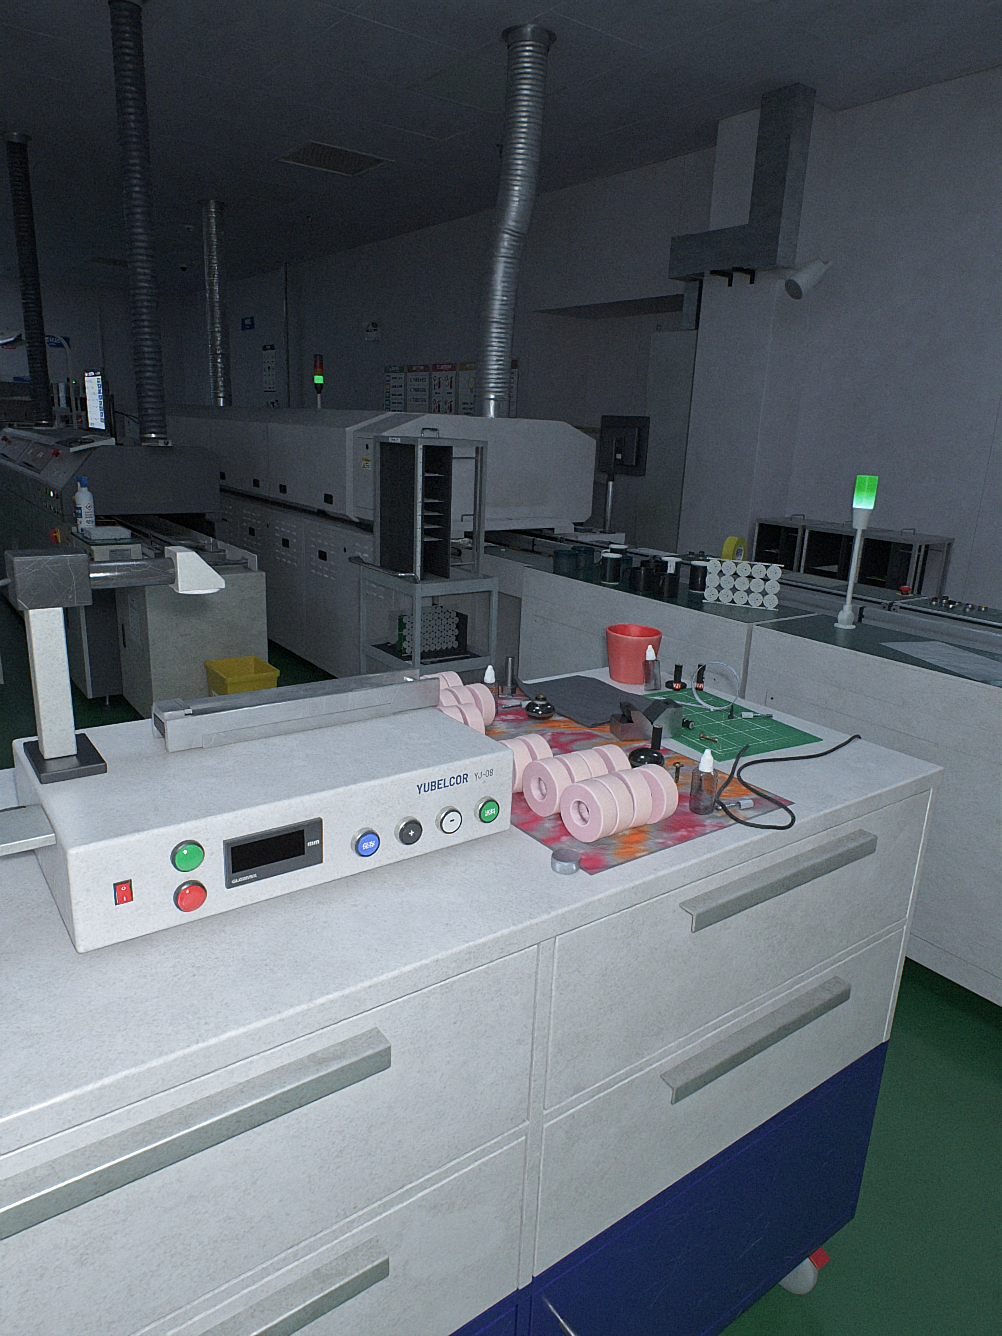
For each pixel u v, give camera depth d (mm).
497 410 4482
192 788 839
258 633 3983
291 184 6875
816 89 4521
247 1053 681
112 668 4223
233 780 862
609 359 7376
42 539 4661
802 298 5015
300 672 5103
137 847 746
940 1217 1705
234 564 3914
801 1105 1289
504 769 975
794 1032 1220
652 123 5135
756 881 1035
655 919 961
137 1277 677
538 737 1130
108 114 5416
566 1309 1048
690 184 5675
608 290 6390
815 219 4917
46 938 776
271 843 815
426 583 3415
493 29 4001
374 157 6036
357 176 6533
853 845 1138
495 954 819
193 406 6790
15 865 895
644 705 1485
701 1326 1272
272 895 837
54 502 4253
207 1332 728
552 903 871
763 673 2636
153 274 4102
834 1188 1437
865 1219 1693
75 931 735
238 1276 740
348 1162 778
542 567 3521
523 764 1090
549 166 6081
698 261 5089
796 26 3836
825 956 1219
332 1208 781
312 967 752
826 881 1168
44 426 6413
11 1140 586
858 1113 1420
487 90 4741
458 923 828
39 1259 624
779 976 1156
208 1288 720
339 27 4053
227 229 8694
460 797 947
